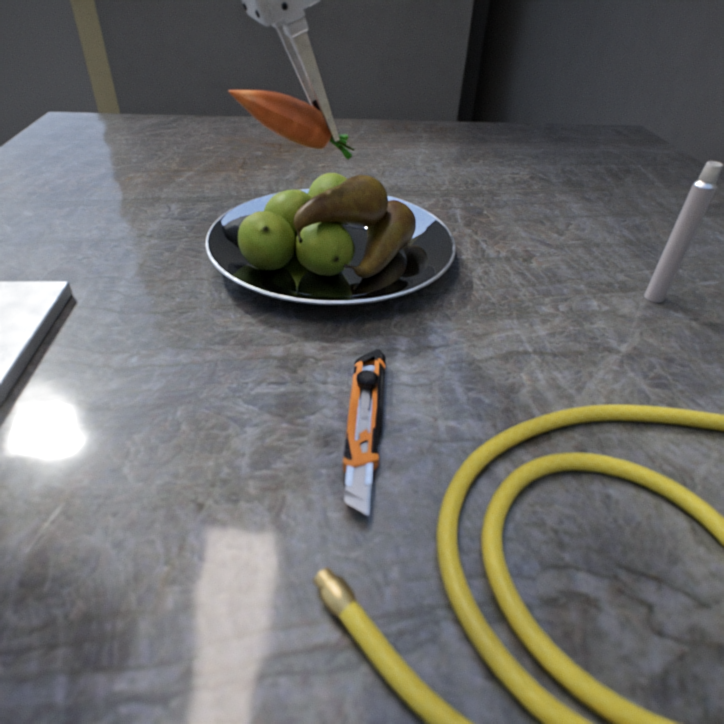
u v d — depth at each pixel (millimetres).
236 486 399
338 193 589
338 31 2436
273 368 506
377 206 613
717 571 362
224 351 523
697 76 1389
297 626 322
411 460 426
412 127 1139
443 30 2463
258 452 426
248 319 566
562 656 302
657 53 1551
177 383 484
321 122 561
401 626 324
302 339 543
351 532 373
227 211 773
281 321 566
